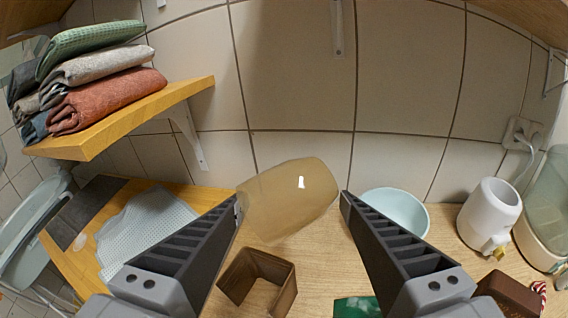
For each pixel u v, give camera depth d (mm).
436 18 191
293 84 324
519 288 105
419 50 233
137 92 231
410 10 200
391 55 254
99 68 171
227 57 317
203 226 100
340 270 301
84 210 461
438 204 377
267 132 392
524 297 87
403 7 201
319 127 360
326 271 304
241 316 248
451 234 302
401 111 302
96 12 273
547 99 145
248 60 314
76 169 785
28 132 261
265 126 385
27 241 334
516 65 161
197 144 438
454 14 173
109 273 271
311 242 360
